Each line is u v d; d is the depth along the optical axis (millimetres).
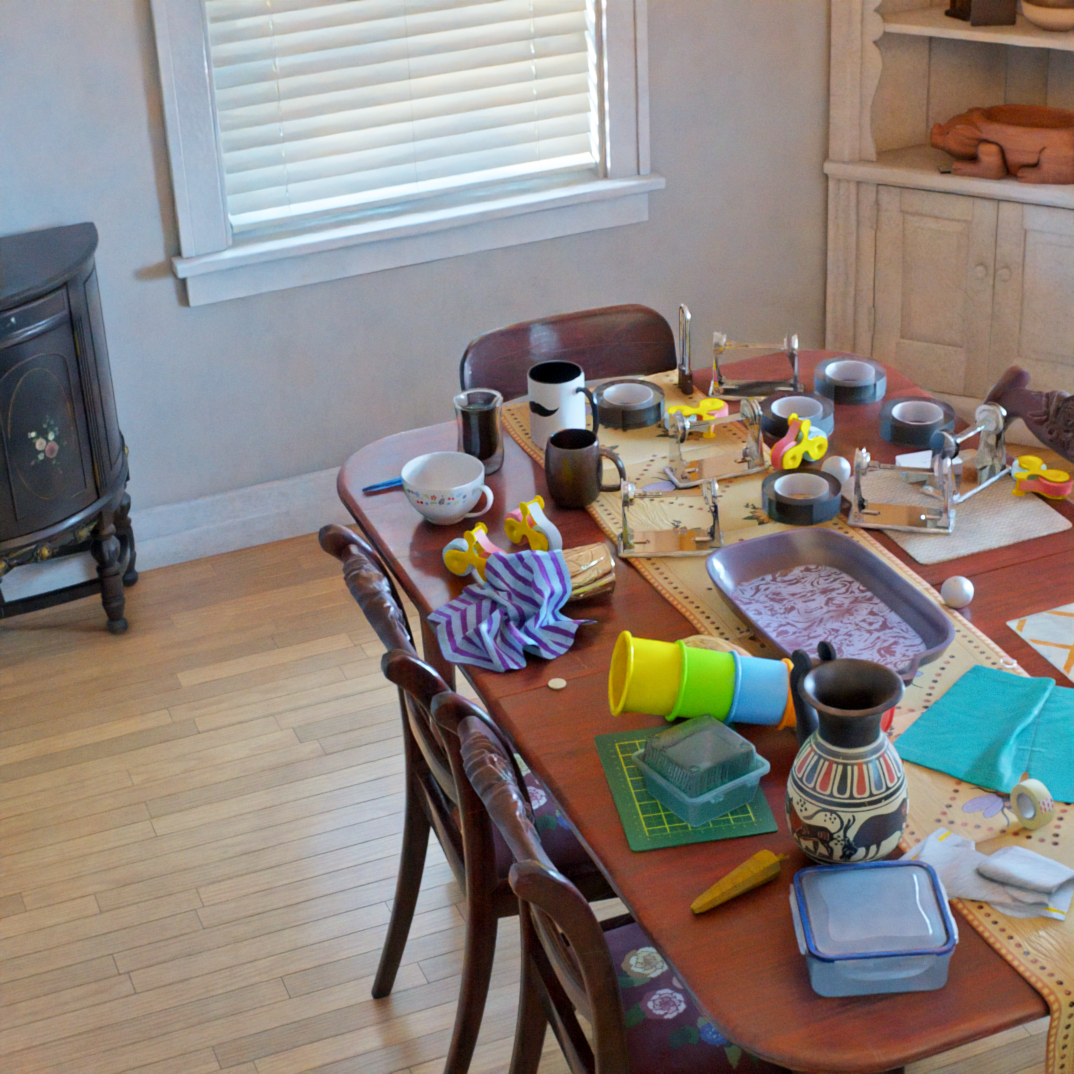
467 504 3171
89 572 4617
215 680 4277
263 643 4390
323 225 4517
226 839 3824
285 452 4699
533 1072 2963
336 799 3917
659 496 3076
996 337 4926
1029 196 4693
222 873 3740
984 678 2787
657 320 3641
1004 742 2630
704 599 2989
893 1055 2200
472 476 3240
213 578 4626
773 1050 2215
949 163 4831
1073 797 2558
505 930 3580
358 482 3332
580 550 2981
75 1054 3352
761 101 4764
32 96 4141
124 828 3862
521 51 4521
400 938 3395
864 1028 2233
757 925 2384
